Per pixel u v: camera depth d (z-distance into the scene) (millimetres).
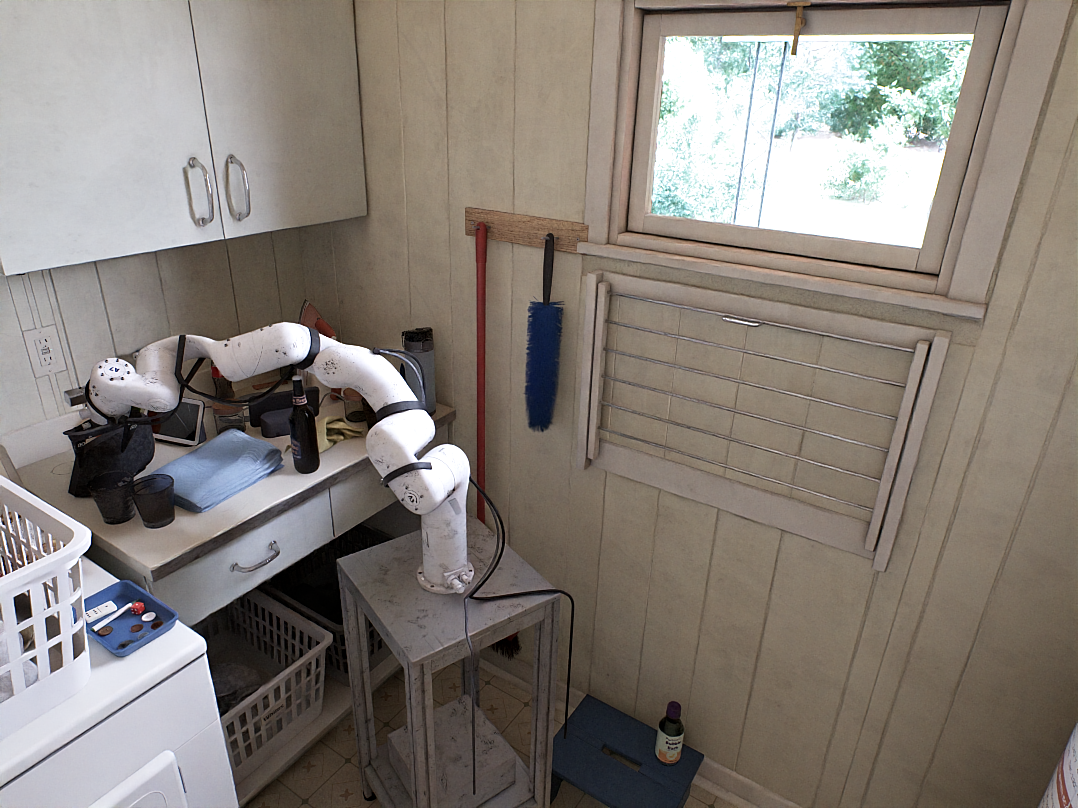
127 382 1332
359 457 1759
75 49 1288
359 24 1789
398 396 1399
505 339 1862
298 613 2070
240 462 1630
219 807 1306
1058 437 1240
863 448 1435
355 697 1739
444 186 1808
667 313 1578
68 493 1571
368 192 1961
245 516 1508
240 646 2196
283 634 2042
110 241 1421
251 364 1374
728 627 1767
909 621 1501
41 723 1016
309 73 1707
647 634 1925
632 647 1972
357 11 1779
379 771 1814
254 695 1730
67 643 1021
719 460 1627
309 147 1759
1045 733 1420
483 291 1780
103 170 1378
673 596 1832
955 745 1535
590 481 1860
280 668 2096
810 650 1658
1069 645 1341
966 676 1472
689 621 1830
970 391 1293
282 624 2032
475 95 1669
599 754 1857
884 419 1394
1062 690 1375
